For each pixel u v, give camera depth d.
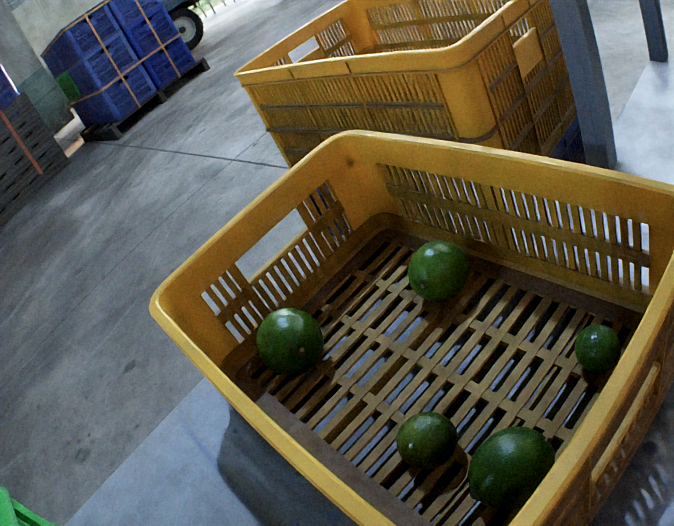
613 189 0.340
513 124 0.780
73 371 1.378
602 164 0.582
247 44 4.045
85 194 2.805
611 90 1.303
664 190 0.303
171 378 1.162
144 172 2.501
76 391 1.292
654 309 0.244
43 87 6.194
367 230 0.640
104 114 3.602
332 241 0.611
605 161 0.575
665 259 0.343
